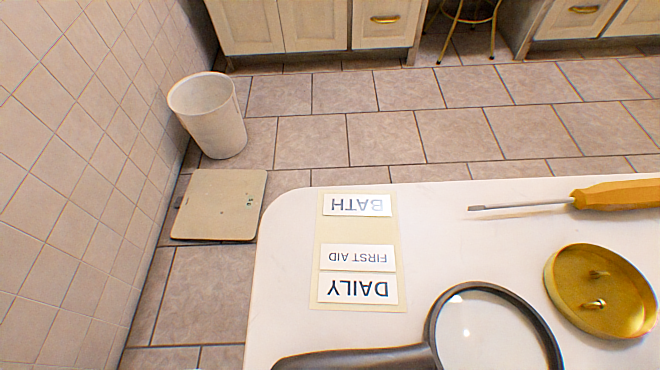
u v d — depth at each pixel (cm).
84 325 75.2
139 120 100.0
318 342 21.3
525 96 142.3
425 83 150.3
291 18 134.8
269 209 27.6
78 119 76.0
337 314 22.3
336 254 24.8
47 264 66.3
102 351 80.4
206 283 98.2
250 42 144.1
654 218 25.7
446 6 185.5
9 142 59.6
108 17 87.9
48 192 67.2
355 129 134.3
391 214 26.7
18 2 62.5
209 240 106.8
